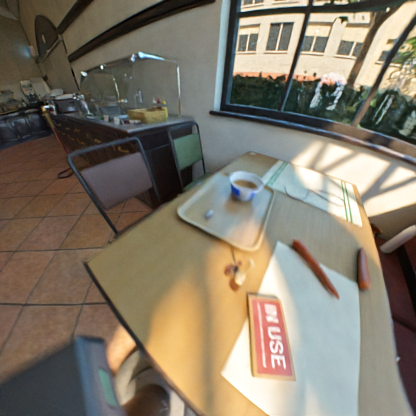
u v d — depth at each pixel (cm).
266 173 75.4
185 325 25.5
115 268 33.1
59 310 77.2
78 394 12.8
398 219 70.6
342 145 72.7
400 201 66.3
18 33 253.5
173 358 21.8
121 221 136.9
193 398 18.1
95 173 57.7
